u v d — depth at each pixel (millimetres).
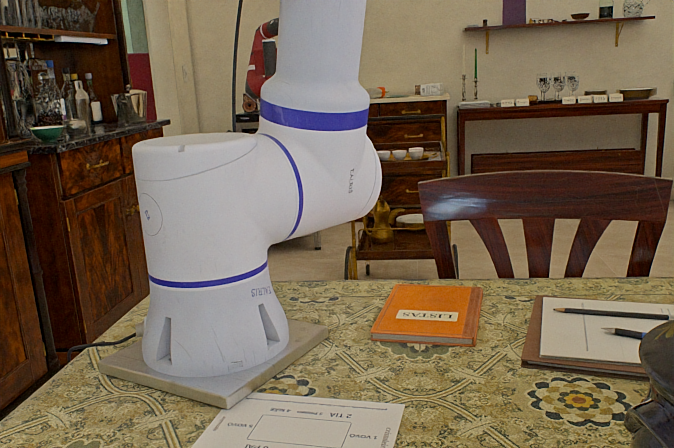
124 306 2869
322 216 904
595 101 4423
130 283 2945
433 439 664
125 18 7943
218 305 790
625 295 1023
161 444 683
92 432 713
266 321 842
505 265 1322
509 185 1333
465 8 4760
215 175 756
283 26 850
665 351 489
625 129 4836
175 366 792
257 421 715
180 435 698
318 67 844
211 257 776
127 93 3133
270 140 862
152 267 804
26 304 2187
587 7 4655
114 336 963
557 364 788
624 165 4624
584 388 748
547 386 757
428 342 887
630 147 4864
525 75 4827
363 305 1044
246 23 4987
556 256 3701
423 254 2836
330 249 4099
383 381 791
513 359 829
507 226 4412
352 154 898
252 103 4748
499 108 4488
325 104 845
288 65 857
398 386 777
